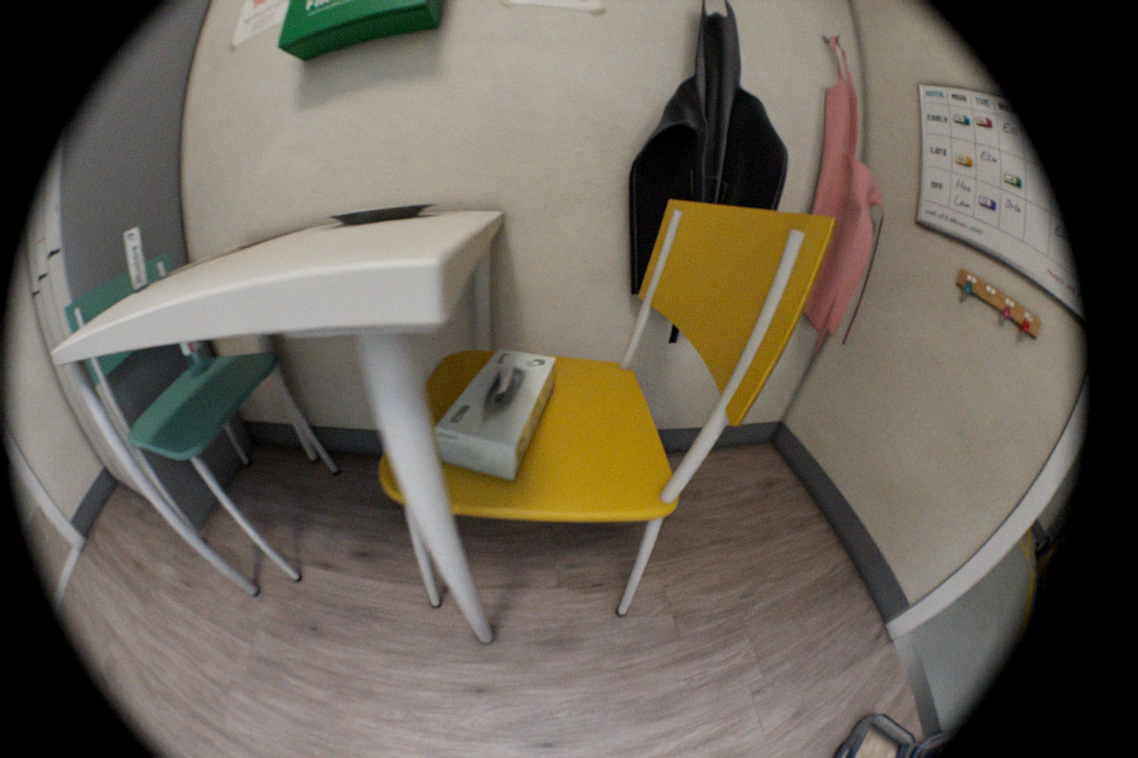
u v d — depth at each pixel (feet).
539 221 2.027
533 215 1.999
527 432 1.299
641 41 1.232
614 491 1.186
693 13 1.002
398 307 0.320
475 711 1.199
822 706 0.769
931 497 1.135
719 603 1.886
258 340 2.207
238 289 0.268
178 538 1.425
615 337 2.594
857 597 1.521
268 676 0.913
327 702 0.960
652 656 1.575
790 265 0.648
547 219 2.023
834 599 1.610
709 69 1.273
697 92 1.309
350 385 2.604
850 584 1.676
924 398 1.374
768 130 1.299
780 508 2.684
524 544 2.420
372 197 1.769
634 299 2.416
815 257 0.537
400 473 0.587
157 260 1.082
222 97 0.823
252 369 1.719
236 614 1.199
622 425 1.547
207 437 1.095
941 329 1.143
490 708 1.233
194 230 1.440
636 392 1.816
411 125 1.522
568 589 2.083
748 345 0.812
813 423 2.904
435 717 1.109
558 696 1.342
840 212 1.720
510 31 1.175
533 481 1.211
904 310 1.566
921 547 1.082
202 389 1.425
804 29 0.792
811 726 0.658
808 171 1.743
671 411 3.126
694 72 1.358
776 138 1.313
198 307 0.262
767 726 0.839
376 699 1.116
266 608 1.386
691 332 1.340
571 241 2.126
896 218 1.404
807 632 1.434
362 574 1.945
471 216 1.166
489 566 2.212
